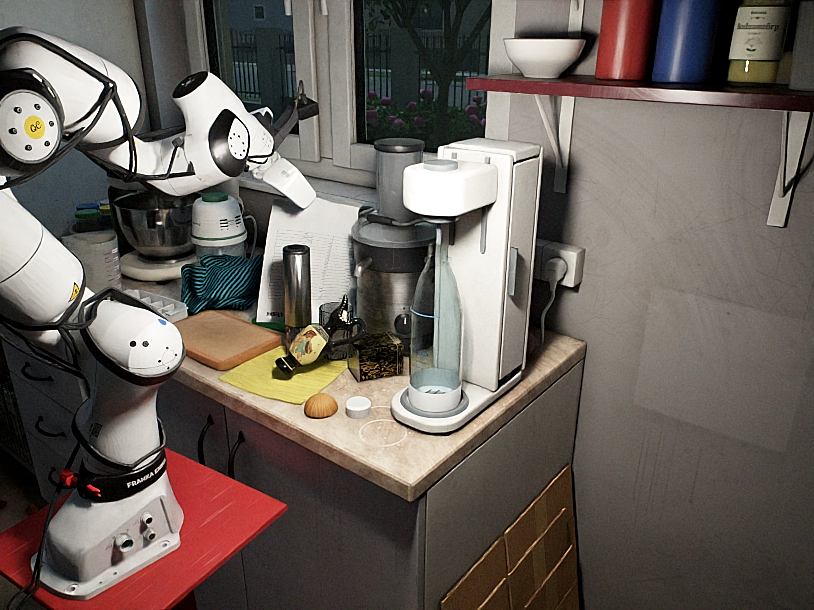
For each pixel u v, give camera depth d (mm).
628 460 1396
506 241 1023
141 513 978
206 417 1290
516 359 1159
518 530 1290
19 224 743
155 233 1627
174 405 1359
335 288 1445
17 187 1850
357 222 1363
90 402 904
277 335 1342
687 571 1389
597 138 1228
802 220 1060
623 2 1017
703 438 1277
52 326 819
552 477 1404
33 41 735
